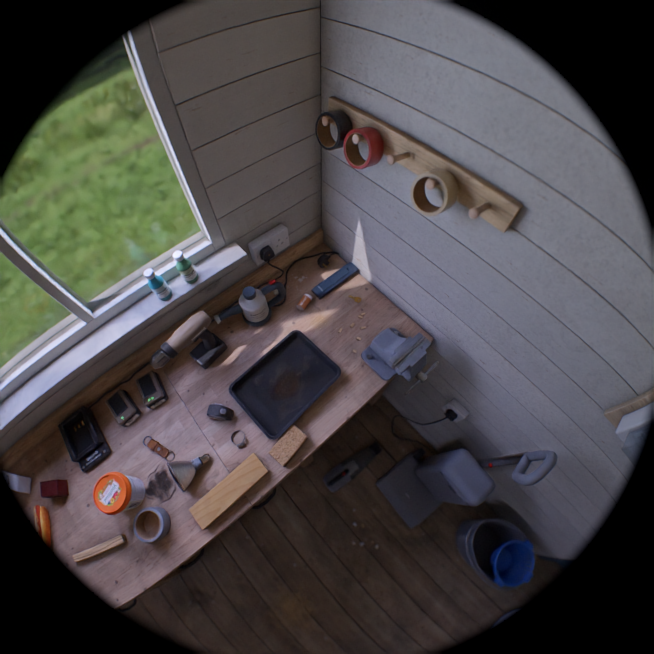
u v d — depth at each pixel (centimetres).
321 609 135.9
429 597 136.8
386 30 52.7
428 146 63.5
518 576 120.0
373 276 114.5
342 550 149.2
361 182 88.4
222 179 77.7
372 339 106.8
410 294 103.0
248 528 154.5
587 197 44.6
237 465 88.2
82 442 88.5
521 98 43.4
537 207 53.1
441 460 119.7
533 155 48.0
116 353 92.9
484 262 71.2
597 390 63.8
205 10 45.9
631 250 42.7
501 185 56.4
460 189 62.4
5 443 79.4
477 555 144.9
